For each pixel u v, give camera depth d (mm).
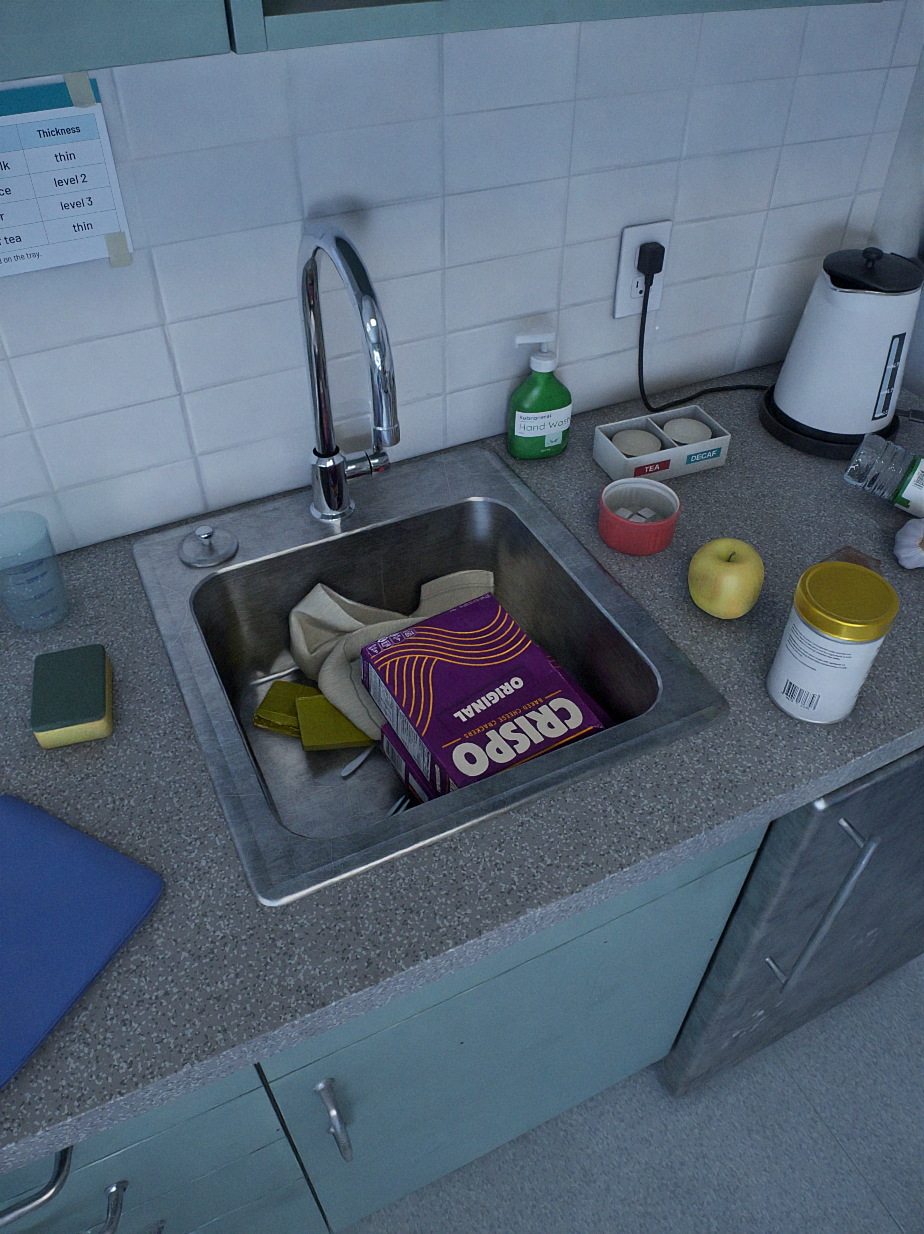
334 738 1002
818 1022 1515
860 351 1063
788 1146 1372
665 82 969
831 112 1090
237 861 721
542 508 1059
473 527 1102
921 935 1442
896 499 1026
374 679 924
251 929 678
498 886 705
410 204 931
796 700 817
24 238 787
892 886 1145
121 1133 708
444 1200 1321
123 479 982
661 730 816
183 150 802
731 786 774
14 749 802
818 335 1082
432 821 746
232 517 1046
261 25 490
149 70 750
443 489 1089
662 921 948
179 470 1006
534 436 1112
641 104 973
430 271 990
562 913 714
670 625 921
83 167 773
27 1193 705
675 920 965
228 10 484
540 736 852
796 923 1045
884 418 1127
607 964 956
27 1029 608
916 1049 1478
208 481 1032
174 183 816
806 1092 1431
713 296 1196
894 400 1123
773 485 1101
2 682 861
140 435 958
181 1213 878
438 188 933
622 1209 1311
